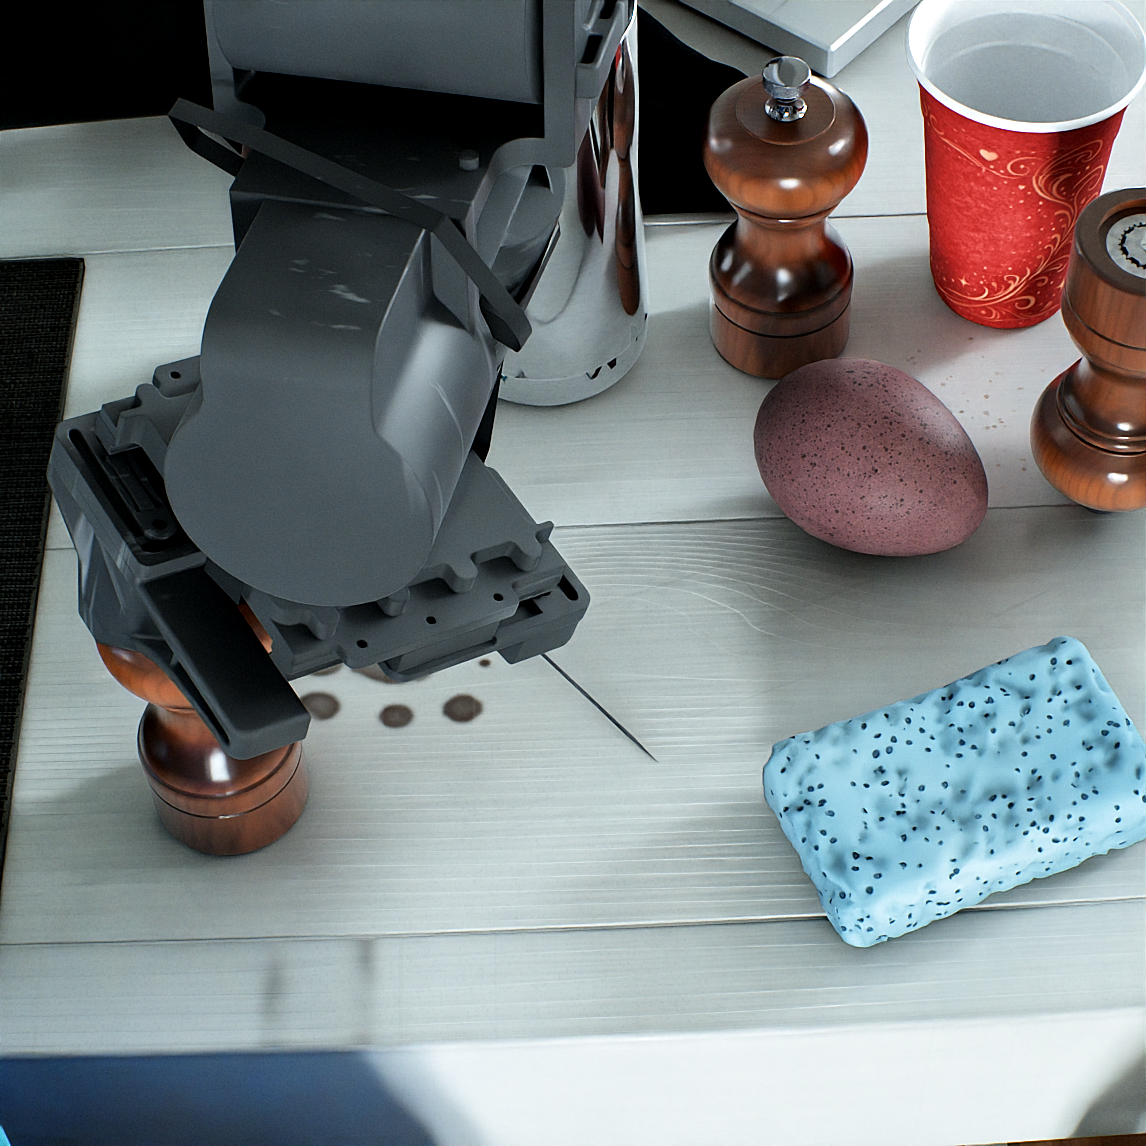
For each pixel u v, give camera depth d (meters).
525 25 0.532
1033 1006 0.770
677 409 0.914
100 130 1.012
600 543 0.880
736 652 0.852
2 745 0.838
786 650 0.851
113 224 0.980
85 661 0.860
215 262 0.966
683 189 0.959
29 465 0.908
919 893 0.768
